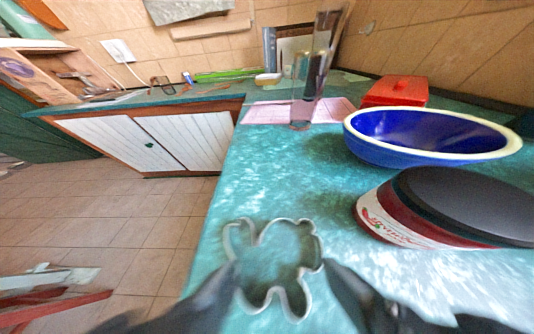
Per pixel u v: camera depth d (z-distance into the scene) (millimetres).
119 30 772
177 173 1342
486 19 291
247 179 197
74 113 753
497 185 79
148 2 630
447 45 355
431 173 90
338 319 90
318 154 226
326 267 75
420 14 409
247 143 274
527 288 93
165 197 1202
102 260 855
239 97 630
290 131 295
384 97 236
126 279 767
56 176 1611
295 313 89
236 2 679
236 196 176
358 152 171
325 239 128
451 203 73
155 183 1354
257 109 417
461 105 313
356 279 57
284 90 578
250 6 688
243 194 177
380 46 553
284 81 714
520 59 256
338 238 127
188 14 655
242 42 810
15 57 616
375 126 216
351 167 196
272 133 296
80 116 770
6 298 588
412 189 82
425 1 394
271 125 327
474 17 307
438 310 89
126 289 733
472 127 154
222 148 924
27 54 741
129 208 1147
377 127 216
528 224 63
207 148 938
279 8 694
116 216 1098
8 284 598
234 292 74
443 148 169
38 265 705
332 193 165
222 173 212
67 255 899
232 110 725
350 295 52
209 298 52
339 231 132
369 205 114
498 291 93
